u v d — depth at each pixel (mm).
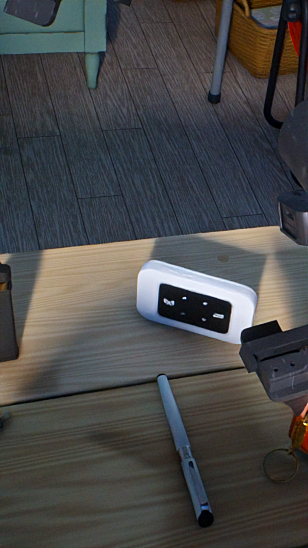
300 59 1830
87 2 2015
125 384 671
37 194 1911
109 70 2312
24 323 693
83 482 603
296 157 511
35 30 2030
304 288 780
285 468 642
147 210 1940
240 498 617
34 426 627
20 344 677
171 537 586
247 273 780
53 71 2262
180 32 2521
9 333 643
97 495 598
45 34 2039
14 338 650
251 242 810
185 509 603
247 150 2168
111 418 645
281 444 657
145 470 619
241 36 2395
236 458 640
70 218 1876
